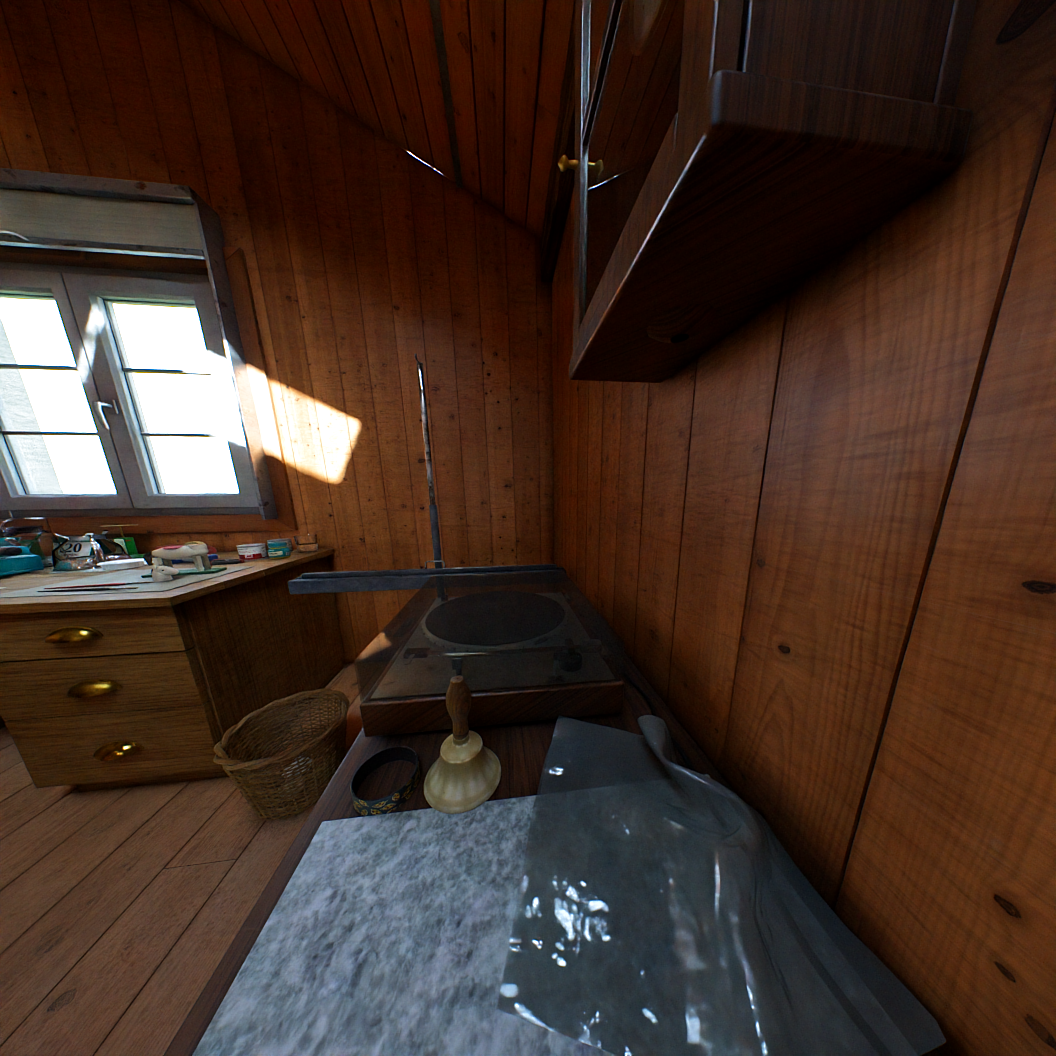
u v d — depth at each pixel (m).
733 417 0.295
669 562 0.421
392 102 0.911
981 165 0.140
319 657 1.184
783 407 0.243
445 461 1.267
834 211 0.166
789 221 0.172
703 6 0.134
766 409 0.258
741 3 0.128
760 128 0.130
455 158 0.984
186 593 0.683
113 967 0.495
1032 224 0.128
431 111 0.889
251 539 1.243
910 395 0.168
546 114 0.780
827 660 0.217
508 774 0.329
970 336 0.146
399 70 0.827
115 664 0.686
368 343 1.145
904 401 0.170
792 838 0.251
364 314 1.124
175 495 1.180
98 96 0.924
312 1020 0.174
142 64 0.921
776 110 0.129
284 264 1.064
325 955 0.198
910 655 0.172
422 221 1.084
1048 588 0.128
